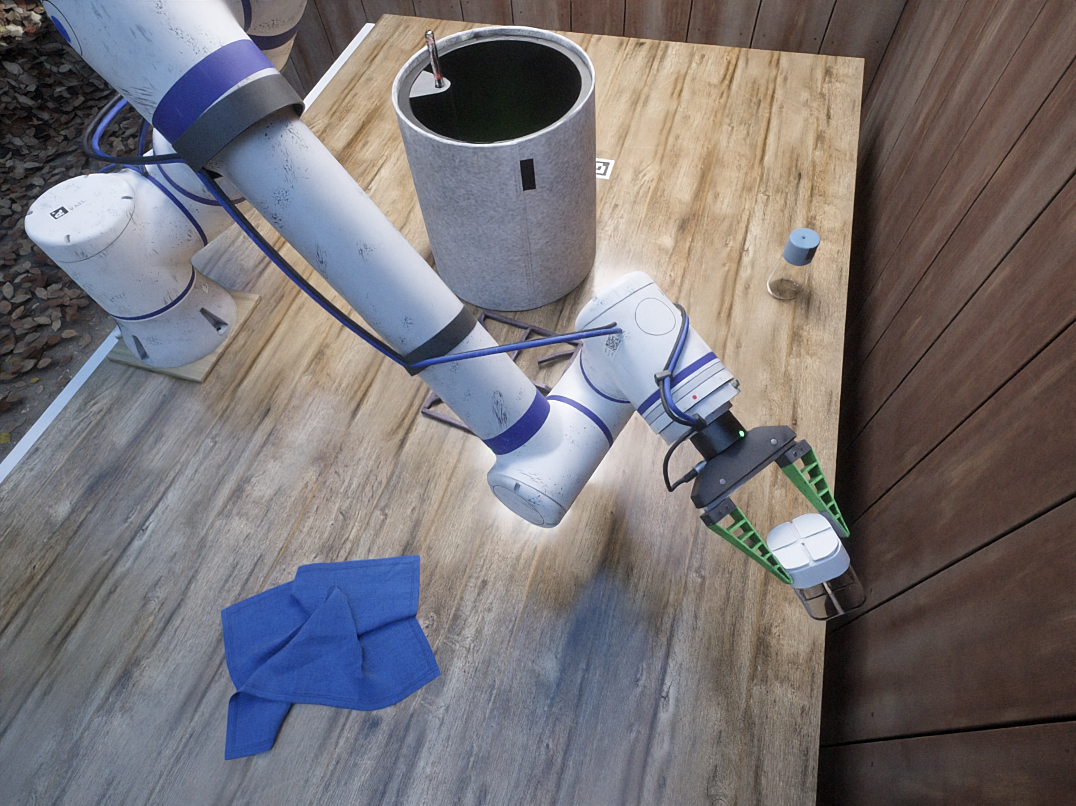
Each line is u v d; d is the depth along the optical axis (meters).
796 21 1.730
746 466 0.604
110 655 0.859
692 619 0.830
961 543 0.726
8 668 0.860
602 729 0.769
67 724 0.816
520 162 0.873
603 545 0.893
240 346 1.139
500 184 0.899
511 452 0.659
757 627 0.820
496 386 0.626
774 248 1.178
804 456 0.633
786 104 1.409
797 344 1.057
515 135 1.144
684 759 0.746
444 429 1.015
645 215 1.250
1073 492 0.559
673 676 0.795
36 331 2.337
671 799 0.726
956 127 1.053
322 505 0.957
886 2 1.633
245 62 0.493
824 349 1.047
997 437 0.701
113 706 0.824
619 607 0.845
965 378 0.809
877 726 0.834
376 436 1.016
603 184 1.309
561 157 0.902
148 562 0.927
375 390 1.066
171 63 0.468
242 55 0.492
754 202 1.248
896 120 1.445
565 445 0.669
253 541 0.933
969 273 0.868
